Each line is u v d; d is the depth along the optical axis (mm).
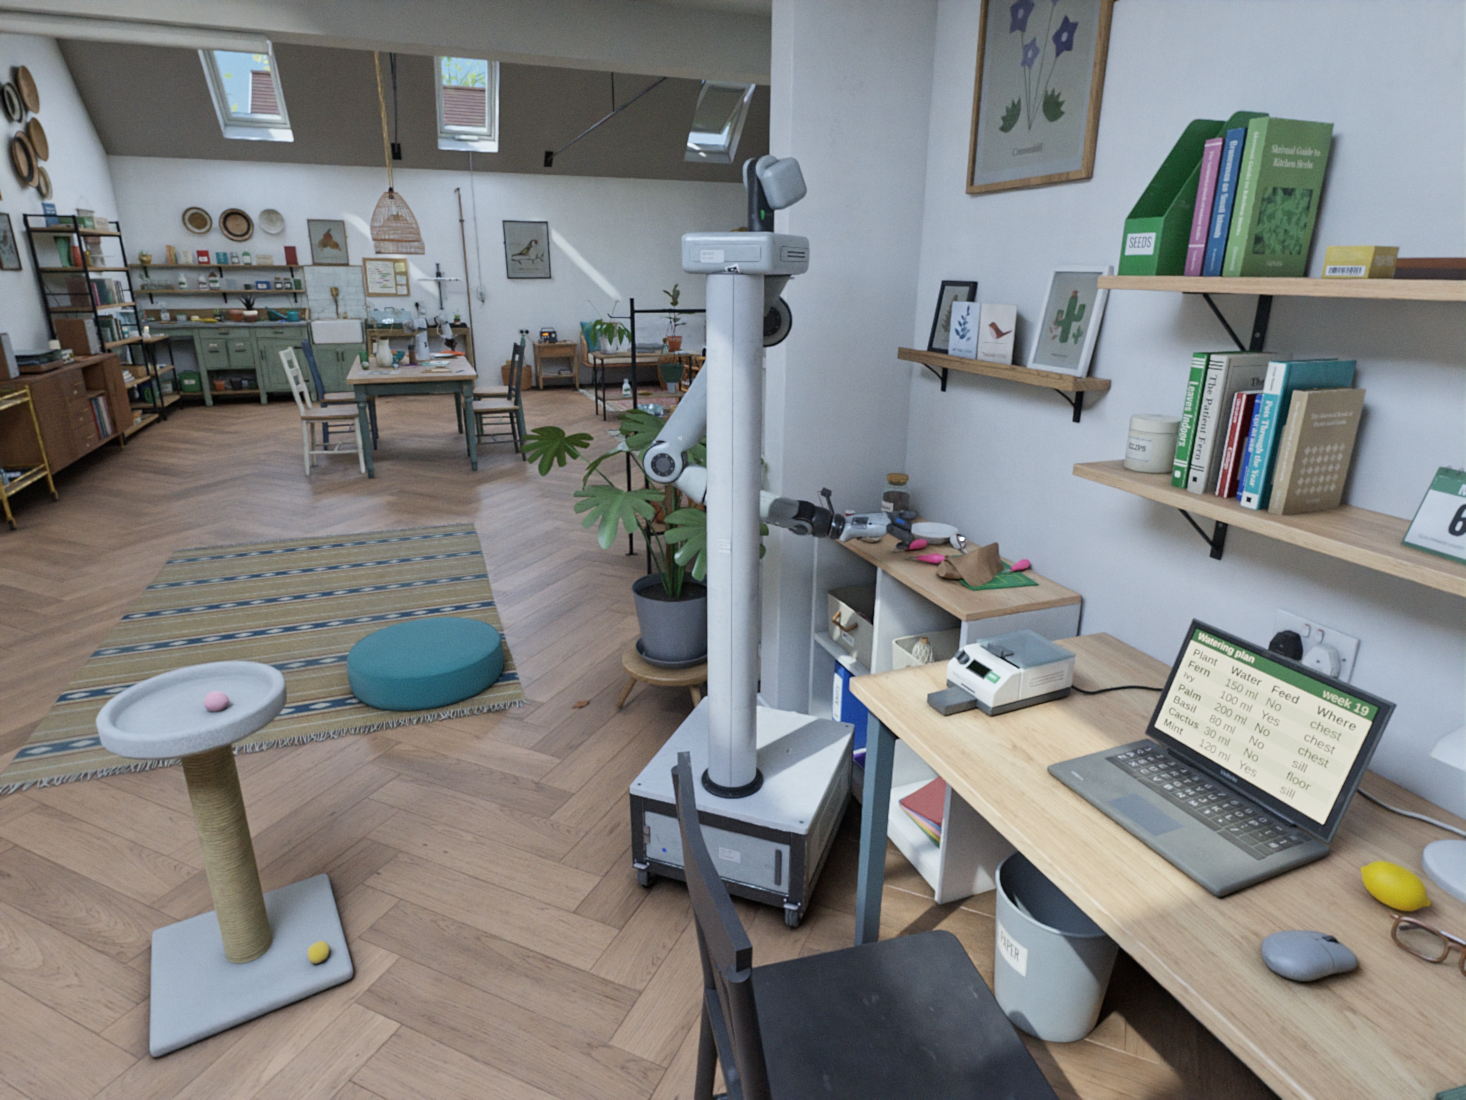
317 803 2504
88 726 2901
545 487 6093
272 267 9790
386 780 2618
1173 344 1695
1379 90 1298
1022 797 1320
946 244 2360
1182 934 1050
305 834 2368
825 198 2333
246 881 1849
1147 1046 1740
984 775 1377
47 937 2000
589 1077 1665
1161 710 1435
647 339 11476
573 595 4099
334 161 9674
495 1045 1732
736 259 1666
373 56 8743
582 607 3956
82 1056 1701
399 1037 1748
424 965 1929
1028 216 2044
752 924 2055
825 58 2221
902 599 2271
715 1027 1249
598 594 4114
